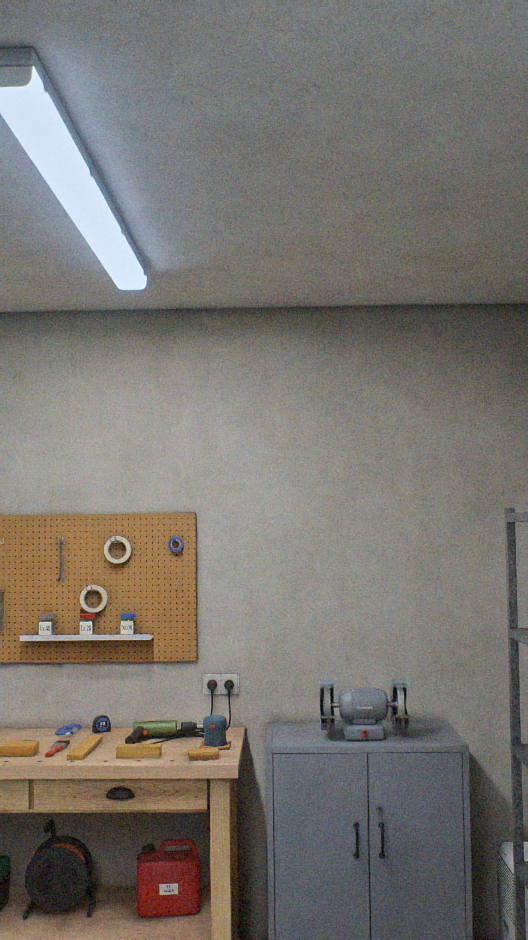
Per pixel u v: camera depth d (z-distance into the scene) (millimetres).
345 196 2657
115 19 1719
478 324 3951
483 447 3916
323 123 2176
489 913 3792
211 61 1880
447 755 3397
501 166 2446
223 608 3896
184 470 3938
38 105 1902
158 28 1753
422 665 3863
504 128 2212
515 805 3156
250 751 3856
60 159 2172
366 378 3946
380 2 1674
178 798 3296
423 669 3862
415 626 3874
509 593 3203
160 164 2408
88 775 3253
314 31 1770
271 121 2162
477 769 3831
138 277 3215
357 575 3893
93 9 1685
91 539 3905
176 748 3491
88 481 3943
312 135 2242
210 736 3471
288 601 3892
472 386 3934
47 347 3985
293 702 3865
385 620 3879
